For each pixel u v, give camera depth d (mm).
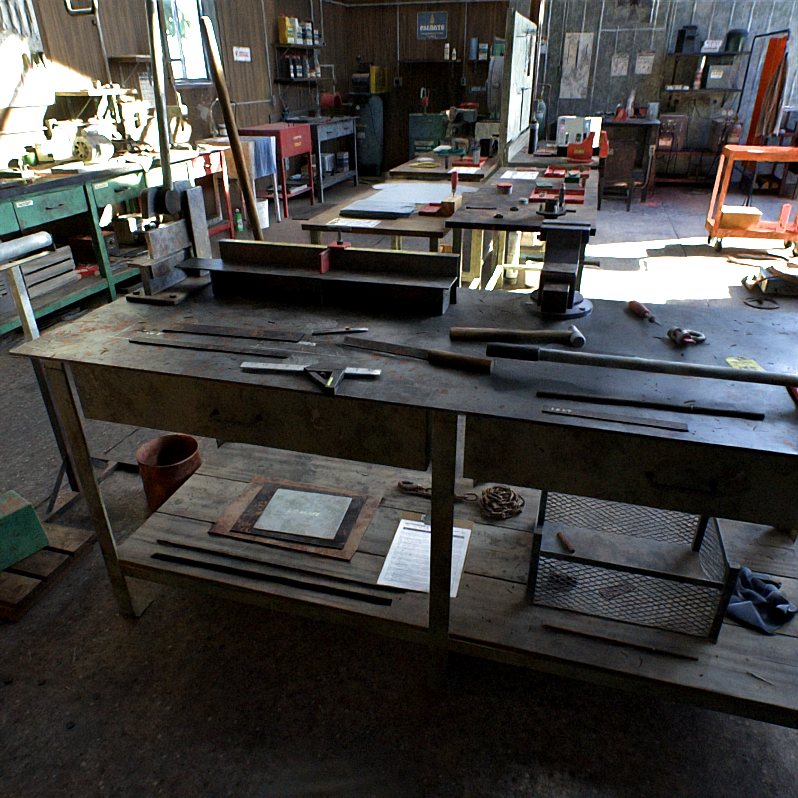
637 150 8908
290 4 7540
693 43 7823
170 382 1416
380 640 1782
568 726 1544
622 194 8003
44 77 4309
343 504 1964
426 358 1361
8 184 3362
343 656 1734
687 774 1436
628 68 8487
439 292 1694
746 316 1597
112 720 1569
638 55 8386
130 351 1432
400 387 1257
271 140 6276
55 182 3635
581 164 4336
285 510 1939
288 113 7562
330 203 7684
